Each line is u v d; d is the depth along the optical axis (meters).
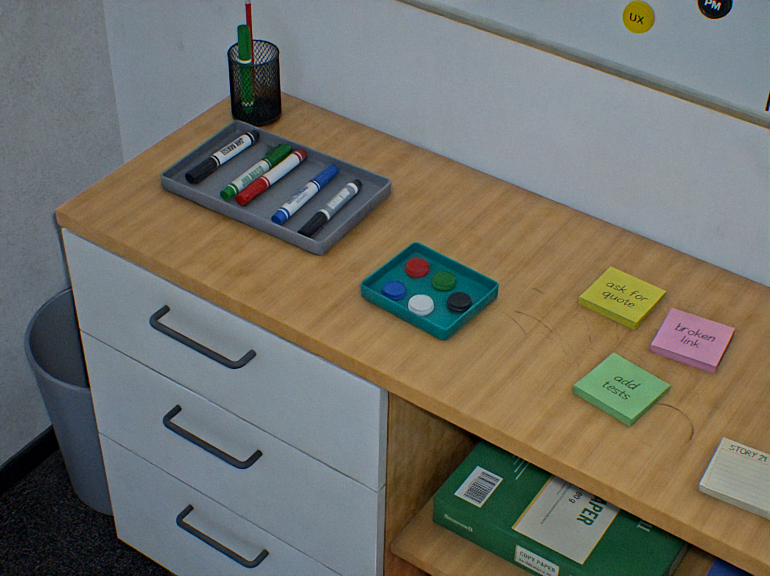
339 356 1.464
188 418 1.738
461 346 1.468
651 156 1.575
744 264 1.580
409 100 1.761
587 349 1.468
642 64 1.496
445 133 1.755
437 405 1.407
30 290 2.158
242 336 1.557
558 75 1.592
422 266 1.558
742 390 1.422
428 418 1.606
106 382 1.819
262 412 1.622
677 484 1.315
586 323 1.502
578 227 1.644
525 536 1.612
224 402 1.662
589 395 1.399
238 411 1.654
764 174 1.495
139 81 2.087
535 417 1.384
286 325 1.493
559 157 1.661
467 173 1.731
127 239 1.608
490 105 1.682
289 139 1.786
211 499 1.823
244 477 1.735
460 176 1.725
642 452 1.348
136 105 2.126
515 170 1.717
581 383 1.411
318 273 1.564
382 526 1.624
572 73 1.578
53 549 2.208
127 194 1.681
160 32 1.991
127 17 2.019
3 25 1.882
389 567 1.697
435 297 1.527
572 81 1.585
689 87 1.475
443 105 1.730
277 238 1.615
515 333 1.487
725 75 1.440
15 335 2.170
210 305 1.562
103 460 2.152
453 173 1.730
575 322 1.503
